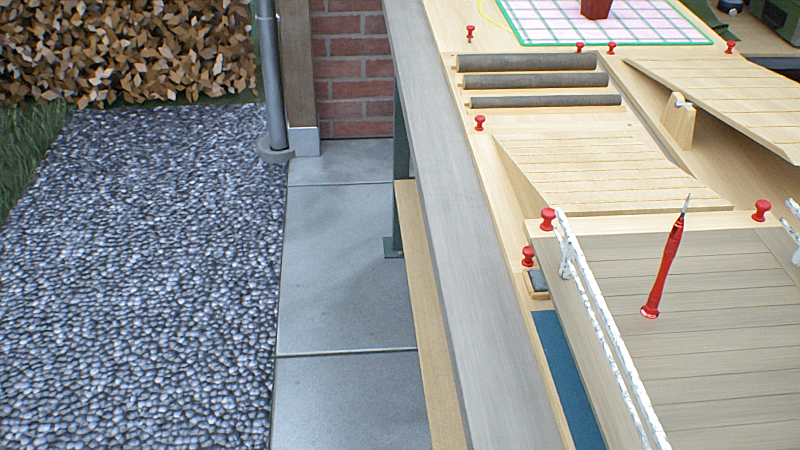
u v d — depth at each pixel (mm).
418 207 1664
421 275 1469
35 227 1985
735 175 916
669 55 1228
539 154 890
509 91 1089
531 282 732
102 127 2451
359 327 1686
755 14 2023
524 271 743
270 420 1467
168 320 1701
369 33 2170
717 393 523
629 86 1123
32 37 2456
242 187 2165
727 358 552
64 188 2145
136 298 1760
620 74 1158
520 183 838
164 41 2524
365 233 1979
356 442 1425
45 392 1514
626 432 495
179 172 2226
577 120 1027
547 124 1015
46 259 1873
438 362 1279
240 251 1917
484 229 831
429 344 1314
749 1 2165
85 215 2035
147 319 1702
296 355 1614
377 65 2241
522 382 646
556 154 892
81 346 1626
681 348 560
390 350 1632
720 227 692
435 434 1153
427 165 942
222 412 1486
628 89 1114
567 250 605
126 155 2303
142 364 1587
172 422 1462
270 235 1976
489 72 1139
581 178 805
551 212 672
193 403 1503
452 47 1231
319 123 2353
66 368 1571
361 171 2236
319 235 1968
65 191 2132
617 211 713
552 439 596
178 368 1580
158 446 1413
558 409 607
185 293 1779
